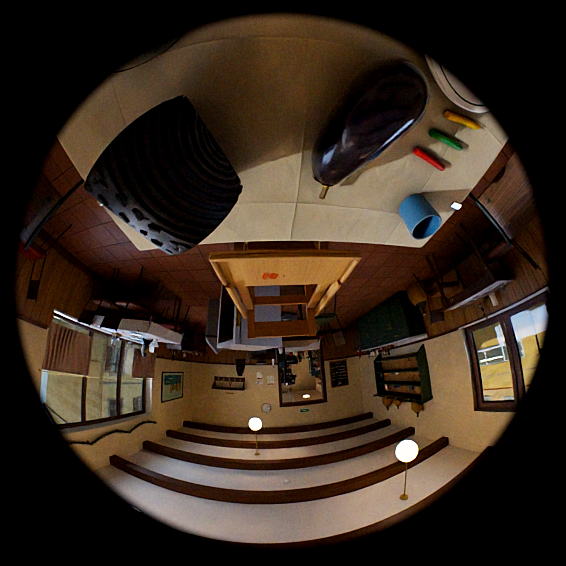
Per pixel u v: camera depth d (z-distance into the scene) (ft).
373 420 11.121
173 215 0.432
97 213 2.847
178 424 10.220
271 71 0.327
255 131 0.553
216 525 1.855
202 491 3.318
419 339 8.237
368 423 10.778
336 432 10.430
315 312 2.980
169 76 0.264
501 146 0.297
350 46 0.213
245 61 0.282
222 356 16.193
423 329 7.893
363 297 9.525
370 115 0.315
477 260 4.550
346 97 0.320
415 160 0.609
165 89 0.305
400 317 8.642
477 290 3.223
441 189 0.729
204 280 6.721
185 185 0.398
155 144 0.273
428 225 0.856
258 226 1.090
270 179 0.785
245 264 1.579
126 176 0.276
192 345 16.290
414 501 1.789
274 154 0.661
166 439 7.641
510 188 0.605
